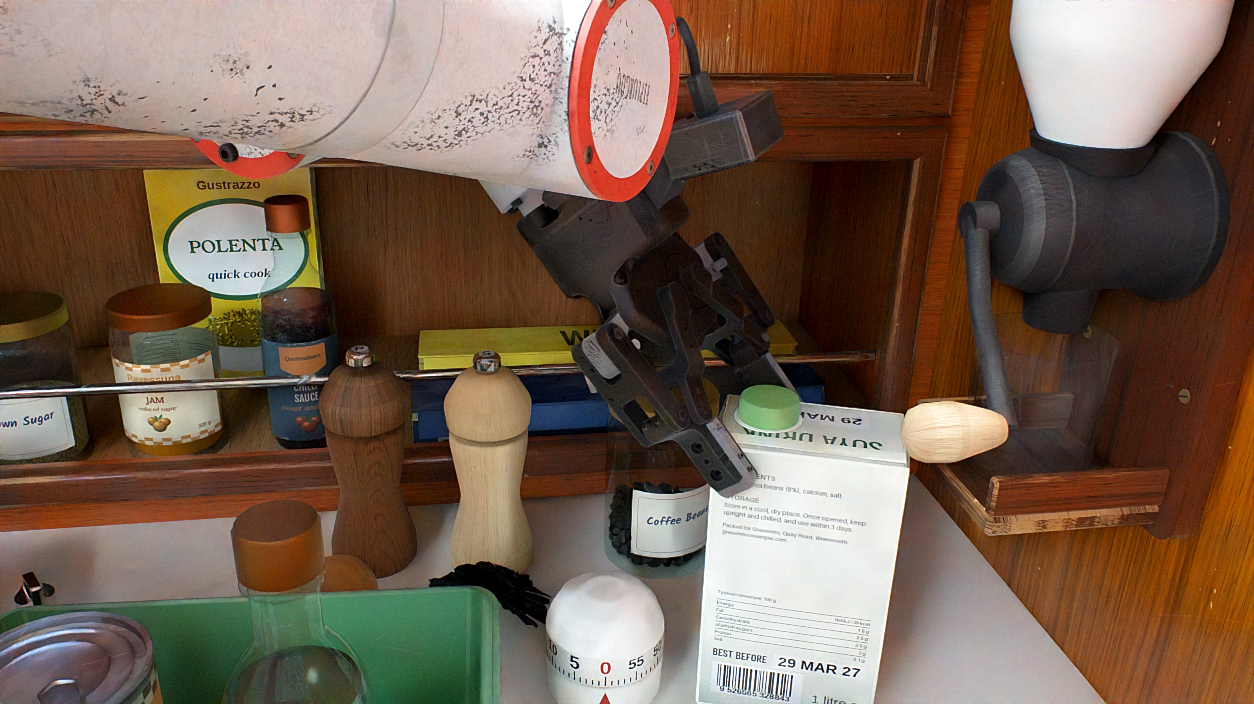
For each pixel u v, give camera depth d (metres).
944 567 0.694
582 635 0.536
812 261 1.018
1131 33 0.415
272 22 0.226
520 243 0.984
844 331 0.943
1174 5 0.409
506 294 1.001
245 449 0.787
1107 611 0.576
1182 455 0.492
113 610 0.499
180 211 0.831
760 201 1.008
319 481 0.708
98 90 0.208
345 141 0.278
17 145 0.594
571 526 0.726
